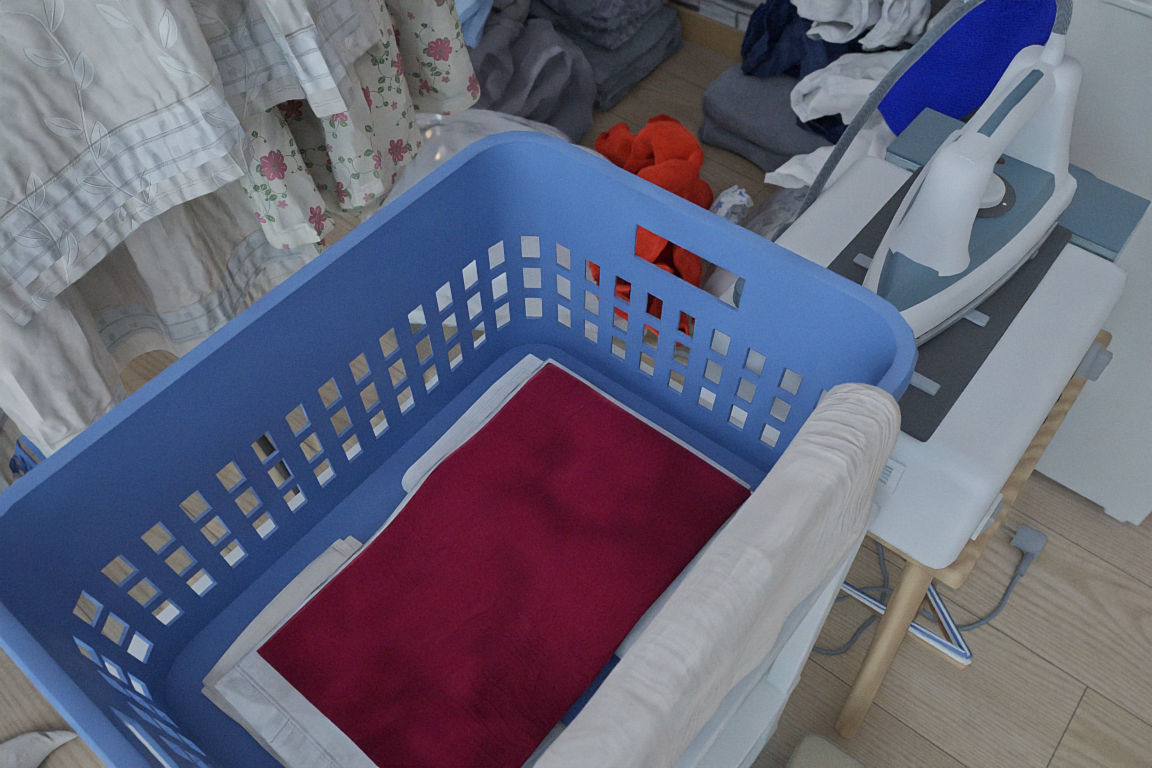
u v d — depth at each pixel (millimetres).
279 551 688
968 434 695
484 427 722
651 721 411
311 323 614
